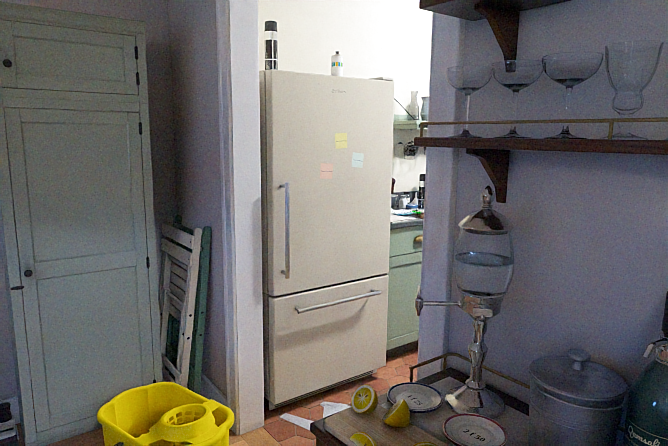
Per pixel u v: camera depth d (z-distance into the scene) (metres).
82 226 2.192
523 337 1.085
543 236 1.024
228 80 2.105
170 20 2.617
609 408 0.792
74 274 2.197
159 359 2.486
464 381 1.170
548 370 0.865
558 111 0.974
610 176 0.907
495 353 1.148
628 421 0.801
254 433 2.407
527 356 1.081
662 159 0.837
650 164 0.852
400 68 3.655
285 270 2.371
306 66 3.178
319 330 2.612
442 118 1.190
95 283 2.259
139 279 2.369
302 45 3.139
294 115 2.333
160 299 2.752
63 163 2.112
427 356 1.306
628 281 0.899
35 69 2.005
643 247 0.873
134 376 2.430
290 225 2.409
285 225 2.331
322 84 2.400
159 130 2.691
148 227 2.358
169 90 2.692
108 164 2.219
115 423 1.886
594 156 0.926
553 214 1.002
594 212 0.936
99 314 2.289
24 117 2.000
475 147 0.929
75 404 2.284
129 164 2.270
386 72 3.581
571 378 0.832
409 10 3.625
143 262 2.368
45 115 2.042
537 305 1.050
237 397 2.360
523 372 1.093
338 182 2.545
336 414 0.995
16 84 1.969
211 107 2.300
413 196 3.900
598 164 0.922
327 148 2.473
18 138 1.998
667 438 0.748
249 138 2.197
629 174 0.880
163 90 2.673
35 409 2.180
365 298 2.776
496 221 0.961
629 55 0.862
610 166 0.905
